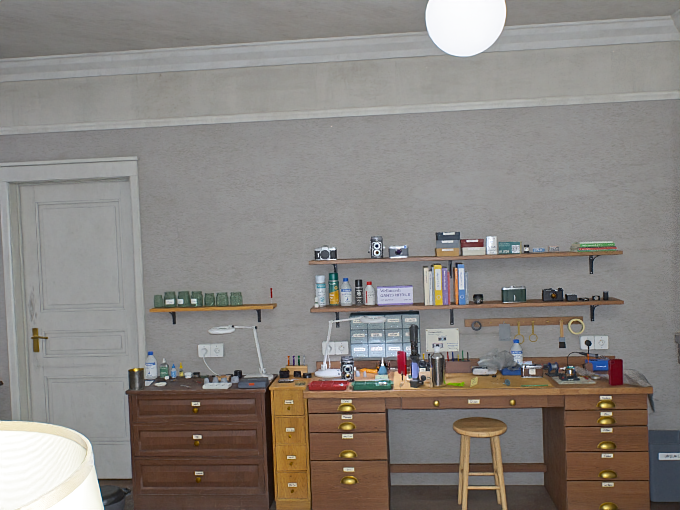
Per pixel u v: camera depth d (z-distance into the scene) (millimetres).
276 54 4143
